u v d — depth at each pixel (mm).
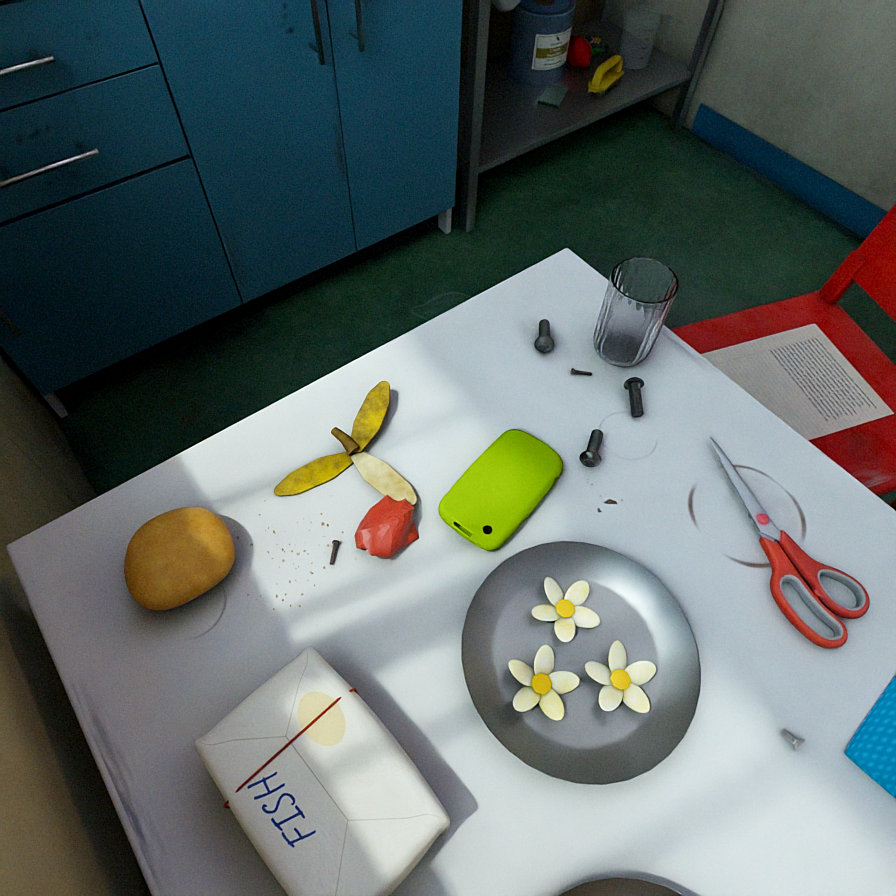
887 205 1861
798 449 633
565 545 553
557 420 645
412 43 1383
